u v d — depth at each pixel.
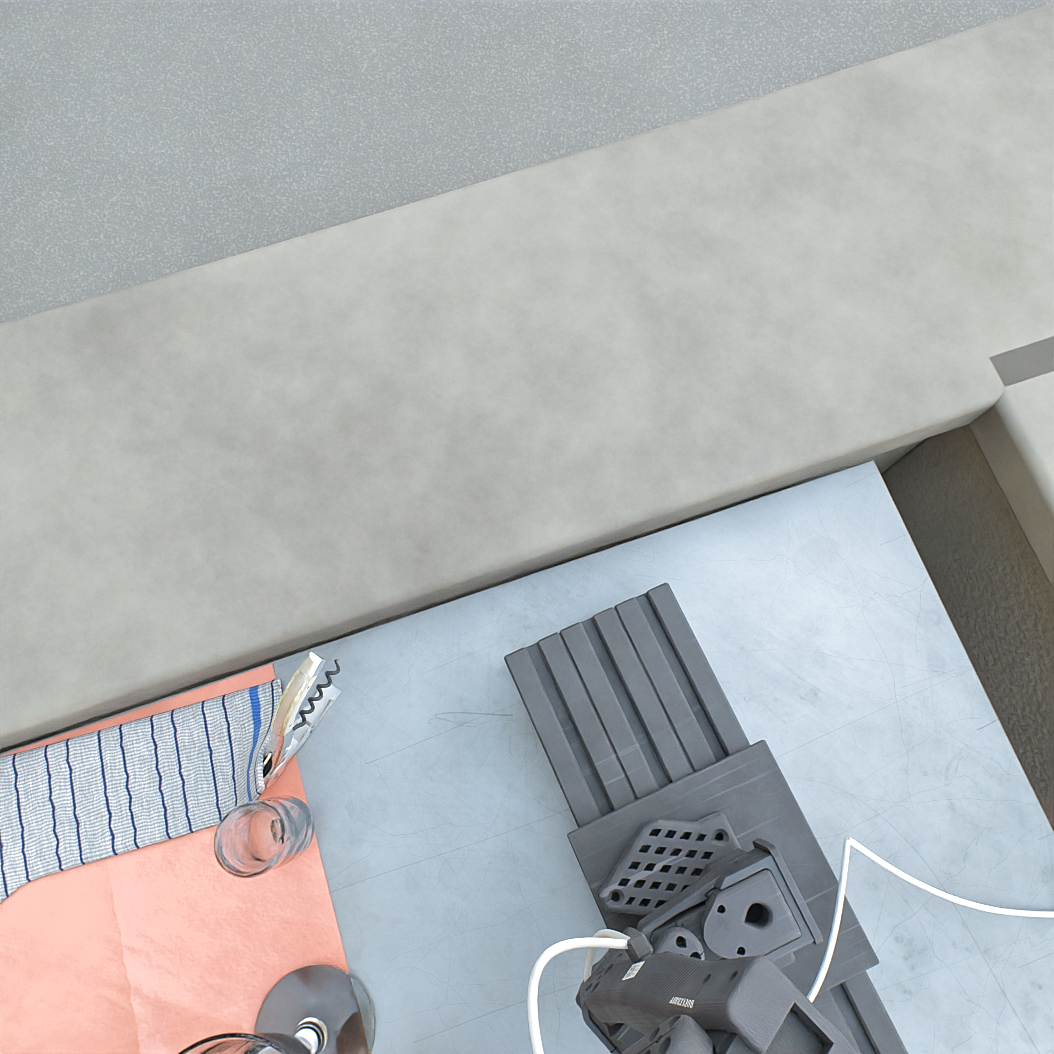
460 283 0.609
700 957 0.423
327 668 0.583
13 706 0.537
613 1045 0.390
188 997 0.532
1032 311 0.596
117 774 0.563
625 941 0.354
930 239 0.612
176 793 0.560
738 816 0.510
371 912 0.543
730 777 0.516
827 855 0.547
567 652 0.544
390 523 0.564
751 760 0.519
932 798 0.555
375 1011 0.528
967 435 0.659
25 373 0.596
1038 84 0.644
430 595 0.565
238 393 0.590
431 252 0.616
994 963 0.530
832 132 0.637
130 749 0.567
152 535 0.564
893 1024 0.488
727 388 0.585
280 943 0.539
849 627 0.585
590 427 0.579
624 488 0.567
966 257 0.608
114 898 0.546
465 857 0.550
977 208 0.618
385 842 0.554
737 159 0.632
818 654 0.580
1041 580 0.630
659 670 0.539
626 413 0.581
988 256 0.608
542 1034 0.524
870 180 0.625
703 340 0.595
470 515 0.564
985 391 0.581
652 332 0.597
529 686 0.538
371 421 0.583
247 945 0.539
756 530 0.604
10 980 0.536
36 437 0.584
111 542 0.564
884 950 0.533
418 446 0.578
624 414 0.581
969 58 0.651
